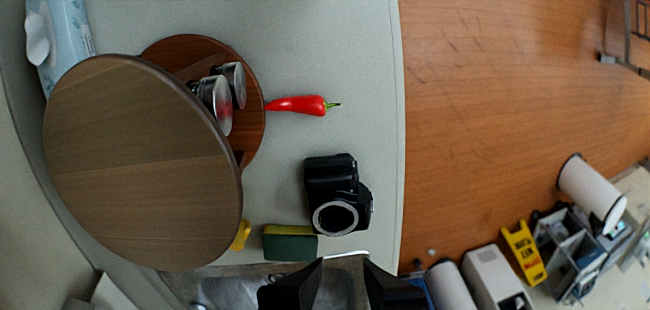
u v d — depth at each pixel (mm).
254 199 440
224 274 529
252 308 849
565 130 1461
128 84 155
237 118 353
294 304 160
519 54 1198
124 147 177
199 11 298
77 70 143
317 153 407
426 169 1518
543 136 1470
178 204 205
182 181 195
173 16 296
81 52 264
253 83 333
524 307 1356
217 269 518
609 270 1360
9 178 218
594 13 1001
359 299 600
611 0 906
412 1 1080
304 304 174
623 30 1012
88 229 218
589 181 1320
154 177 192
